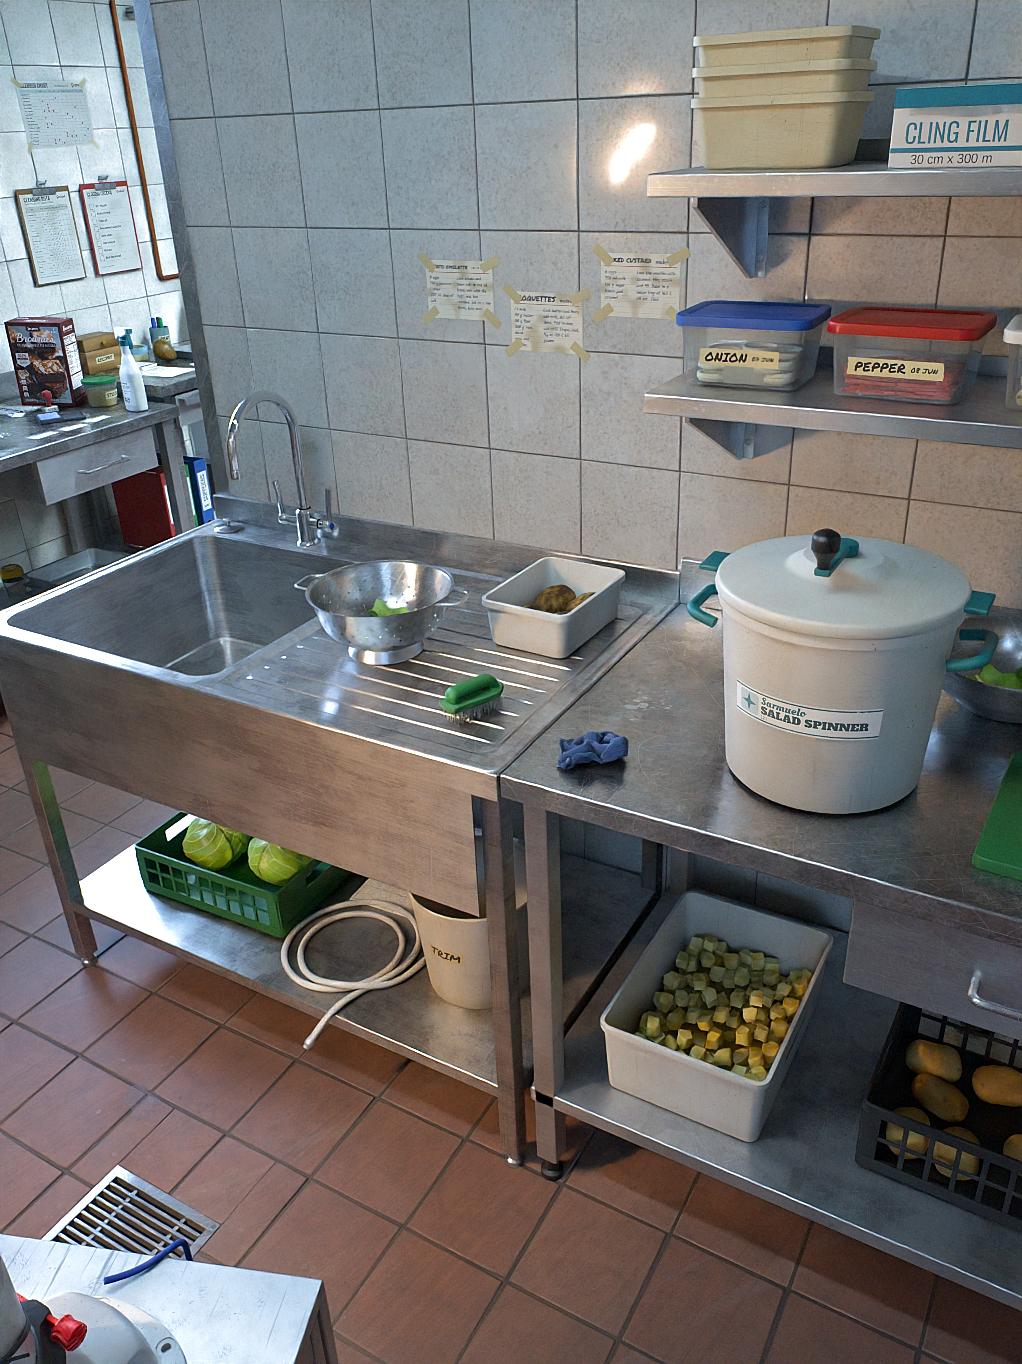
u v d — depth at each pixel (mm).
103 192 4092
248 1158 2015
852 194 1371
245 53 2065
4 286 3838
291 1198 1938
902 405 1503
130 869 2490
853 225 1660
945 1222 1609
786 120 1436
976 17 1476
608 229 1854
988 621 1751
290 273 2226
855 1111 1793
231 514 2585
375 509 2375
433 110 1923
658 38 1688
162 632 2477
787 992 1940
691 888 2319
